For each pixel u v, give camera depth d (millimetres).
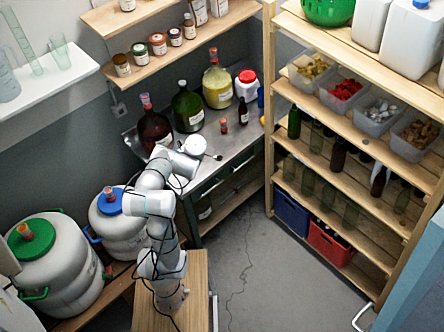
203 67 2789
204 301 2167
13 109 1742
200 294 2189
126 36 2235
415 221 2175
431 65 1677
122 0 1928
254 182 3205
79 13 1982
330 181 2337
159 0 2044
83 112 2302
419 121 2022
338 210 2692
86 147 2450
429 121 1953
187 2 2401
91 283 2383
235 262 3046
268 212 3199
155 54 2248
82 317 2424
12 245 2084
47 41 1945
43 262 2086
